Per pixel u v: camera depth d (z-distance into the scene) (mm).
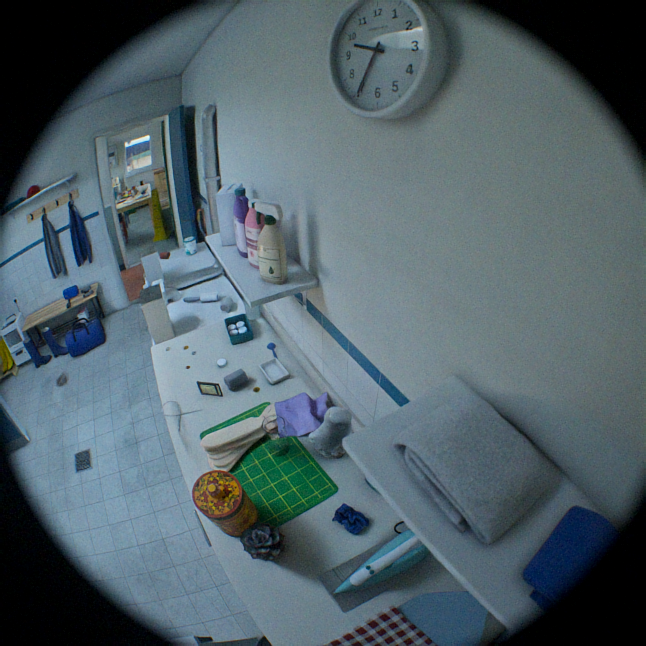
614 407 307
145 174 6652
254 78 912
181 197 2631
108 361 2600
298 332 1303
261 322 1599
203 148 1545
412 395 760
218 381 1284
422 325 652
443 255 540
